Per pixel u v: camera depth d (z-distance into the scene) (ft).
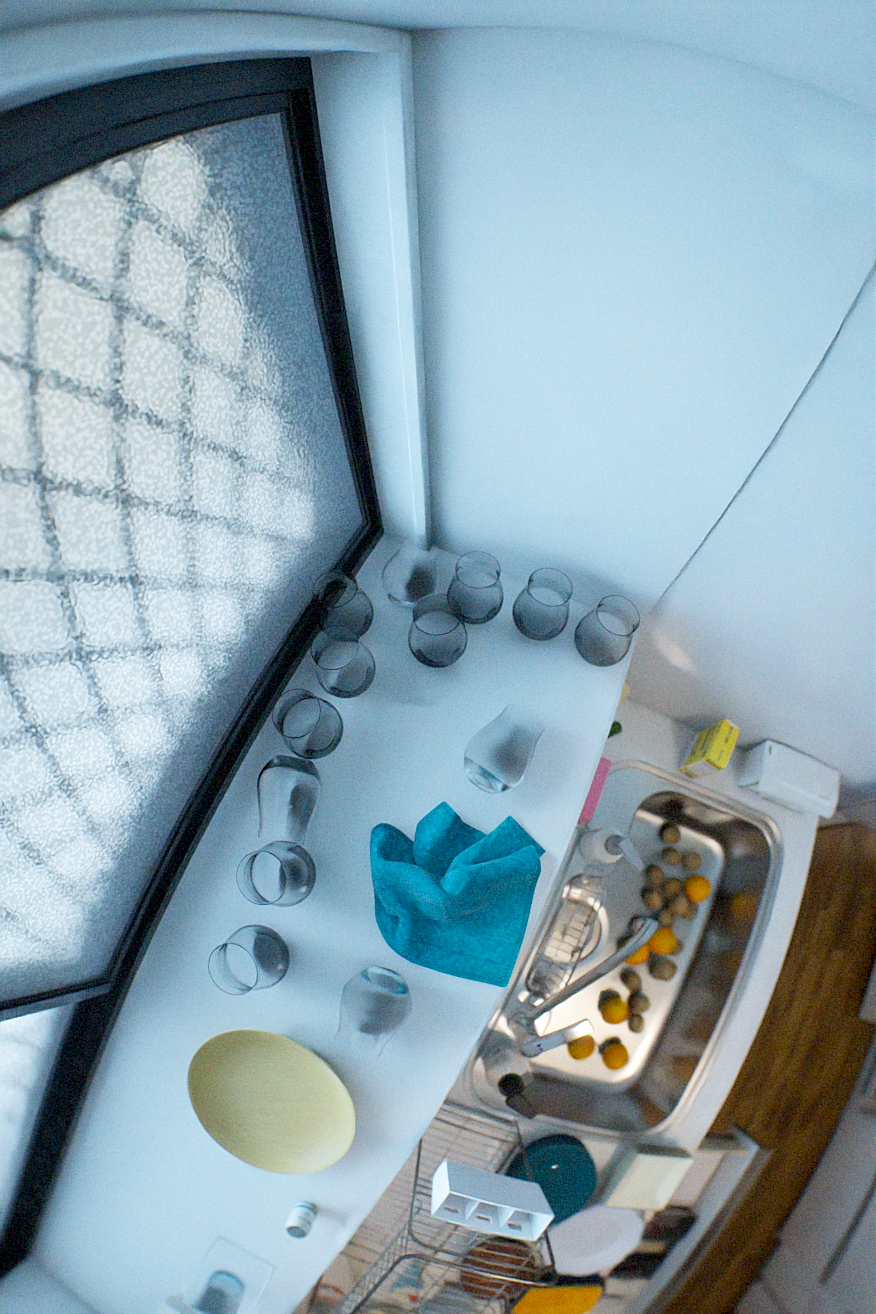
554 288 0.994
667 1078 2.093
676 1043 2.275
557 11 0.246
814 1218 1.829
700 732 2.739
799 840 2.501
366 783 1.935
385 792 1.919
